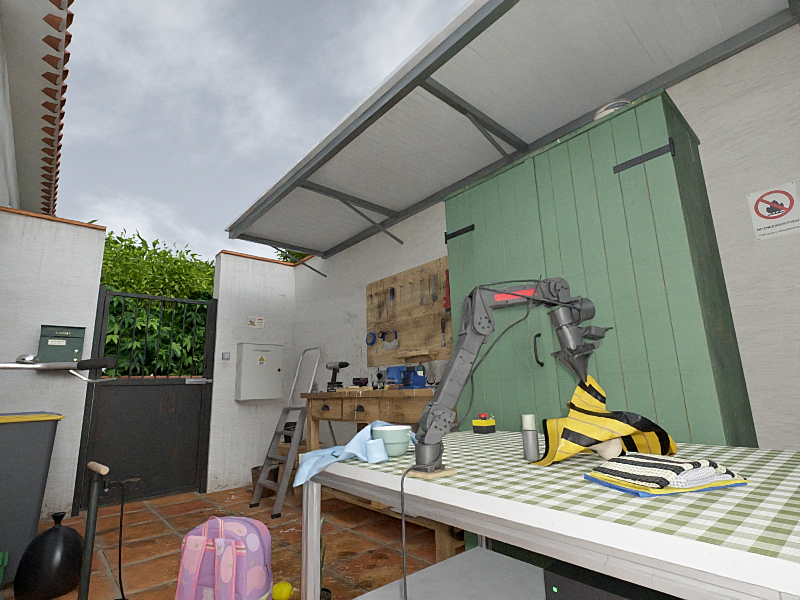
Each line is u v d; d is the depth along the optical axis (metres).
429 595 1.317
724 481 0.712
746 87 1.732
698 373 1.320
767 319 1.599
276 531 2.676
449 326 2.841
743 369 1.637
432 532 2.557
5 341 3.073
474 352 0.979
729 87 1.778
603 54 1.823
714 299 1.501
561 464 0.975
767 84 1.680
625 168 1.564
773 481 0.748
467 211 2.158
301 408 3.296
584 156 1.697
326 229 3.673
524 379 1.793
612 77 1.962
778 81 1.655
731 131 1.755
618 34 1.720
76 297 3.405
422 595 1.318
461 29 1.642
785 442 1.523
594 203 1.643
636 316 1.478
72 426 3.245
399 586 1.384
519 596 1.291
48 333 3.152
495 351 1.925
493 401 1.903
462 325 1.037
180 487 3.701
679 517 0.570
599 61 1.861
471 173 2.797
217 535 1.485
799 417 1.502
